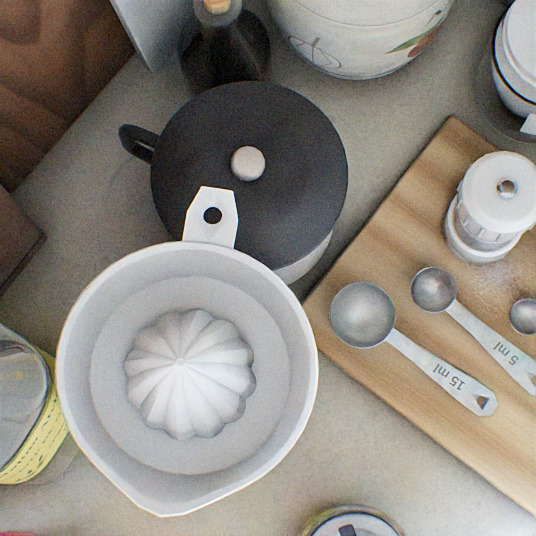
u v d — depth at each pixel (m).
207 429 0.704
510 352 0.854
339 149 0.782
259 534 0.858
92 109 0.903
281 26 0.843
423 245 0.872
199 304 0.735
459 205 0.781
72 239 0.889
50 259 0.887
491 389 0.857
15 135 0.837
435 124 0.899
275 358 0.730
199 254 0.715
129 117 0.902
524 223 0.762
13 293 0.884
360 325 0.862
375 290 0.853
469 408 0.851
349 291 0.855
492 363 0.859
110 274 0.710
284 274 0.834
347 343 0.842
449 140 0.882
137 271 0.720
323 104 0.902
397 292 0.867
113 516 0.861
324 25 0.786
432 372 0.849
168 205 0.776
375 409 0.869
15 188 0.888
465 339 0.862
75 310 0.706
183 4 0.871
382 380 0.858
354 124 0.899
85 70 0.858
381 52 0.821
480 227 0.771
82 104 0.888
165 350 0.674
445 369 0.849
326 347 0.862
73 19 0.799
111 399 0.727
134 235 0.889
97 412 0.726
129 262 0.711
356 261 0.871
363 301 0.861
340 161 0.780
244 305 0.734
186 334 0.680
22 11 0.742
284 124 0.778
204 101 0.786
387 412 0.869
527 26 0.789
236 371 0.696
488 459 0.850
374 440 0.866
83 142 0.900
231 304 0.735
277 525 0.859
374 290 0.854
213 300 0.735
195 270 0.731
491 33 0.908
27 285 0.885
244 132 0.776
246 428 0.724
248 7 0.913
